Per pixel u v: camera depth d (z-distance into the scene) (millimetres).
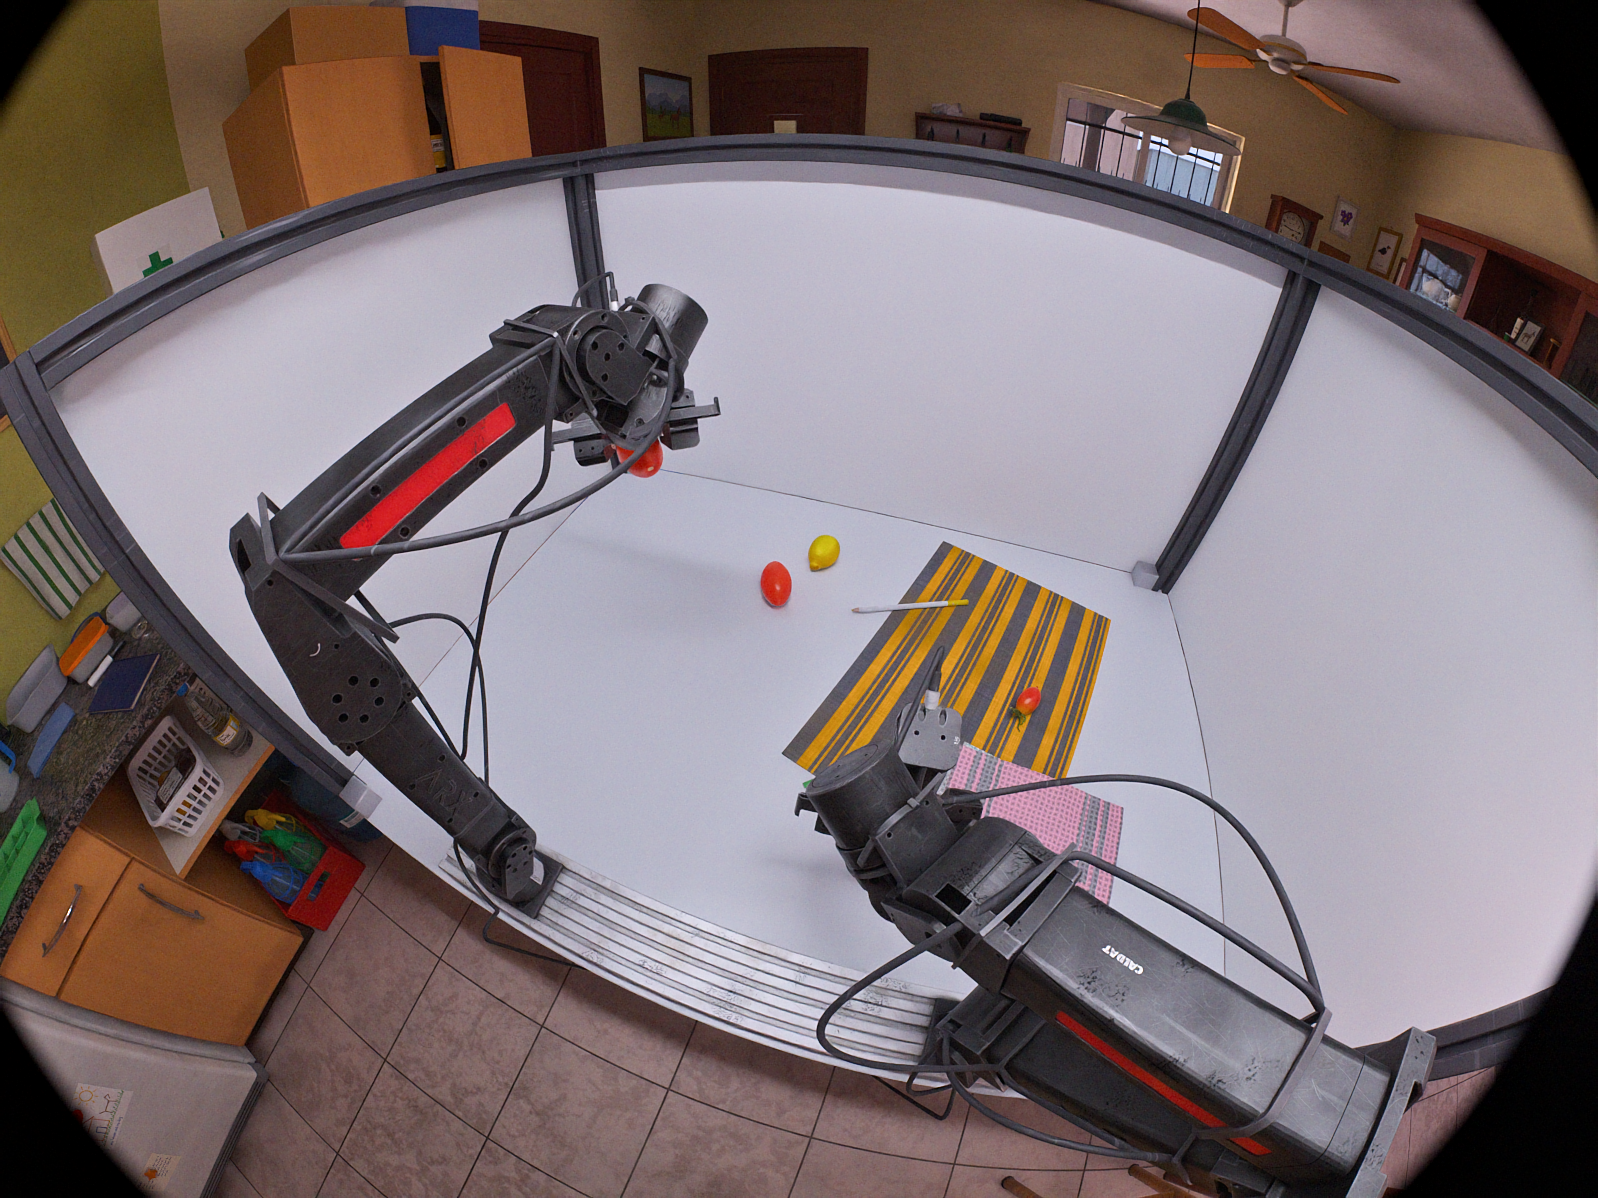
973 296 674
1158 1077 107
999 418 783
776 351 843
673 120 2450
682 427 497
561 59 1568
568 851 522
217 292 288
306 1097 533
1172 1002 125
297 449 430
